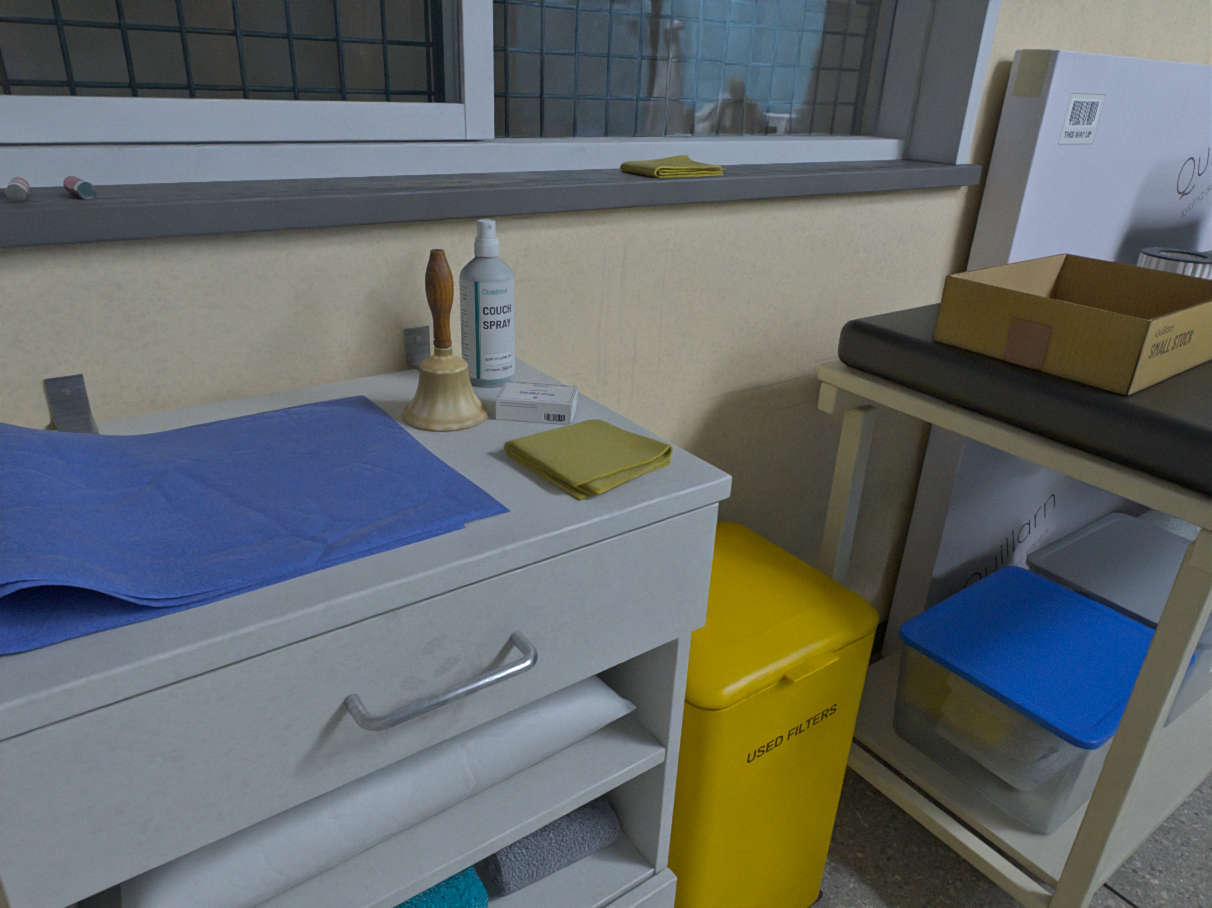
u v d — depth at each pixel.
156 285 0.764
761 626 1.015
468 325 0.852
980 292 1.009
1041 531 1.966
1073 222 1.526
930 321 1.163
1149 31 1.622
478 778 0.741
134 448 0.685
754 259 1.208
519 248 0.973
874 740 1.386
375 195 0.822
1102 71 1.399
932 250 1.460
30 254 0.700
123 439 0.700
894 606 1.804
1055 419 0.939
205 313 0.797
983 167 1.460
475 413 0.785
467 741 0.739
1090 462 0.910
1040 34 1.419
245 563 0.547
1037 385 0.953
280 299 0.834
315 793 0.572
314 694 0.542
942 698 1.488
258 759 0.534
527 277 0.994
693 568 0.729
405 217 0.848
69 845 0.479
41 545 0.489
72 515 0.547
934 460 1.645
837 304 1.359
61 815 0.470
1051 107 1.348
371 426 0.763
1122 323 0.892
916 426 1.642
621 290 1.085
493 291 0.834
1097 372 0.923
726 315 1.216
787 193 1.157
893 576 1.812
